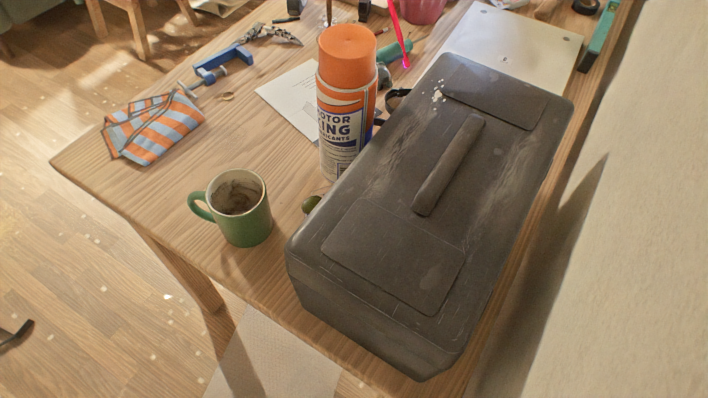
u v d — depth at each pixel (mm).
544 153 488
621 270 302
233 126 737
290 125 743
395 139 492
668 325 209
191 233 615
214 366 1223
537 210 658
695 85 354
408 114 516
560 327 364
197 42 2071
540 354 378
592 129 757
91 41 2052
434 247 411
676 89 399
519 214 440
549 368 338
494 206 443
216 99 774
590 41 867
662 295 230
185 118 713
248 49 859
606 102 763
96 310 1304
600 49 818
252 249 603
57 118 1756
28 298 1318
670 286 227
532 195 456
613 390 227
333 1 968
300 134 732
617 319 267
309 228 421
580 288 368
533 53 854
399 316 376
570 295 384
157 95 755
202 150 704
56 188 1556
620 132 532
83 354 1229
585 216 482
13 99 1811
